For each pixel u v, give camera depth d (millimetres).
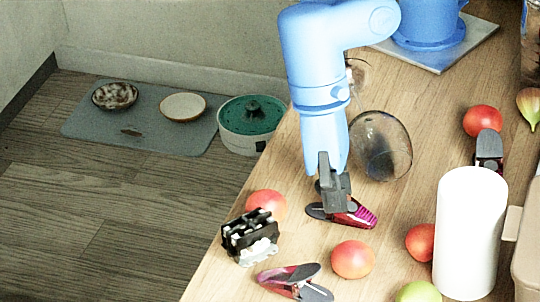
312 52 1402
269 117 3018
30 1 3013
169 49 3187
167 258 2742
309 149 1460
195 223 2831
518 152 1659
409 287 1400
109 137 3106
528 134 1689
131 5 3110
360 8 1407
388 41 1877
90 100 3239
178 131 3110
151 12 3105
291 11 1405
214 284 1489
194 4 3034
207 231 2807
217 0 2998
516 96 1760
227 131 2974
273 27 3005
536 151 1659
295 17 1390
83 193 2939
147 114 3176
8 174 3013
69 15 3215
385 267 1497
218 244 1546
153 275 2701
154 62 3223
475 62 1834
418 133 1704
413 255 1479
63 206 2905
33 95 3274
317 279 1486
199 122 3136
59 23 3189
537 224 1306
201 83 3224
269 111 3037
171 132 3109
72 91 3281
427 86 1792
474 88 1782
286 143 1703
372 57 1860
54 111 3213
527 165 1636
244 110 3047
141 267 2724
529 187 1356
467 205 1316
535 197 1340
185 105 3180
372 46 1874
